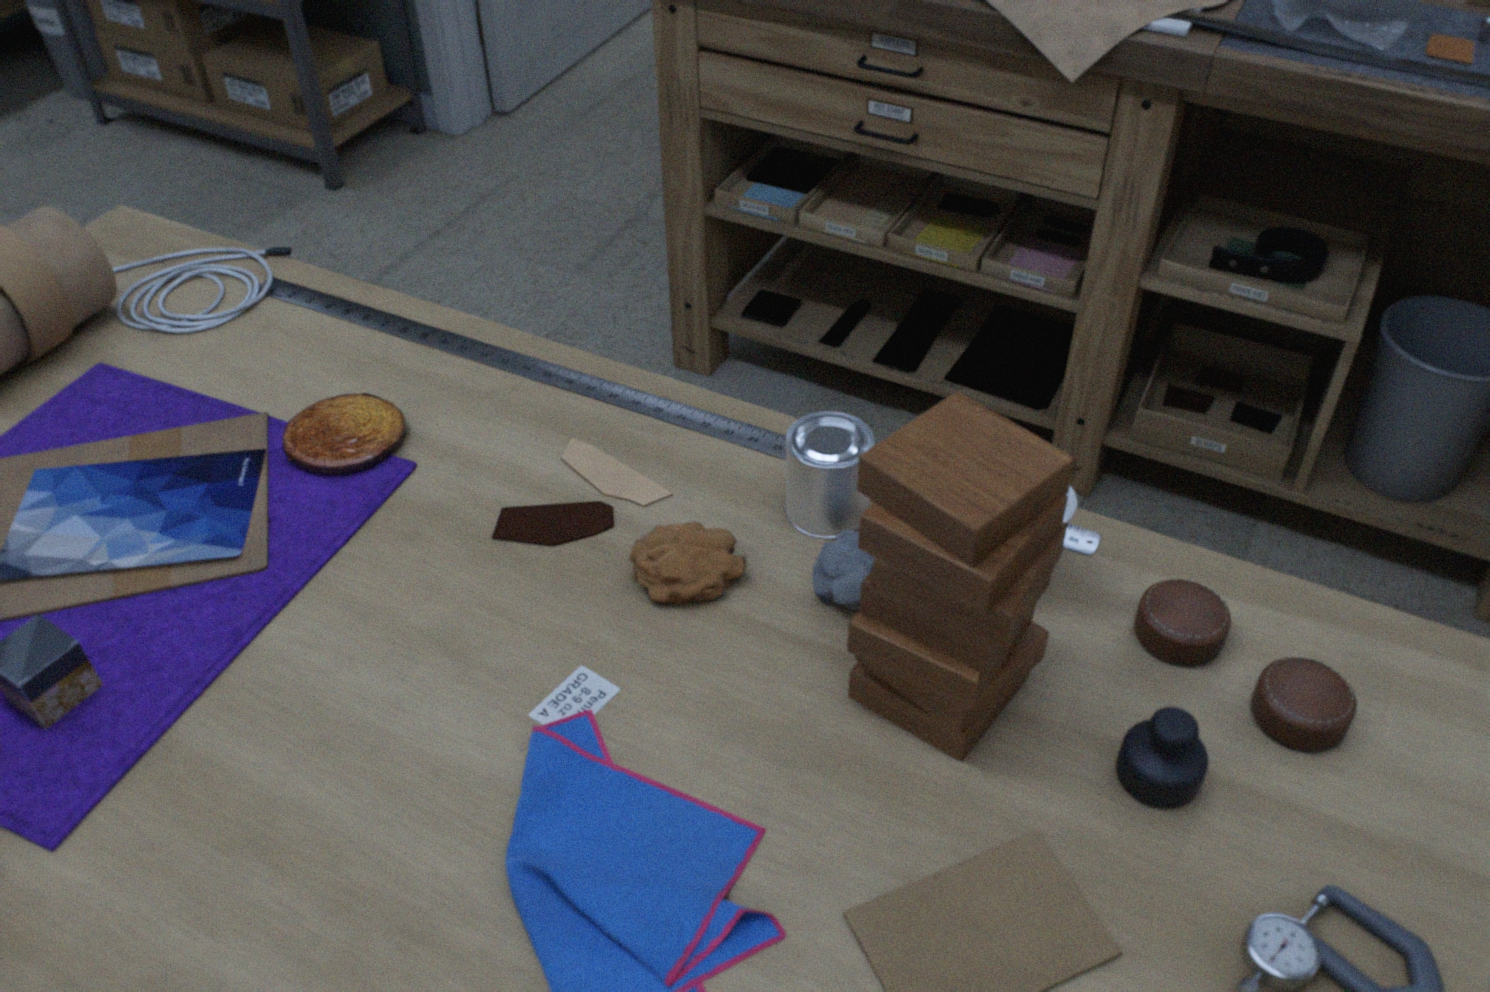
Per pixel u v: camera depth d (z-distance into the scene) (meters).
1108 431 2.378
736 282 2.782
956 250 2.338
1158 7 1.892
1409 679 0.982
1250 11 1.926
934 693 0.906
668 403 1.239
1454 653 1.000
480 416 1.231
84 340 1.332
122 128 3.646
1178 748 0.871
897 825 0.893
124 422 1.224
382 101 3.475
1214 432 2.269
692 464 1.176
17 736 0.951
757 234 2.738
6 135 3.628
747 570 1.076
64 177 3.439
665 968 0.809
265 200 3.329
